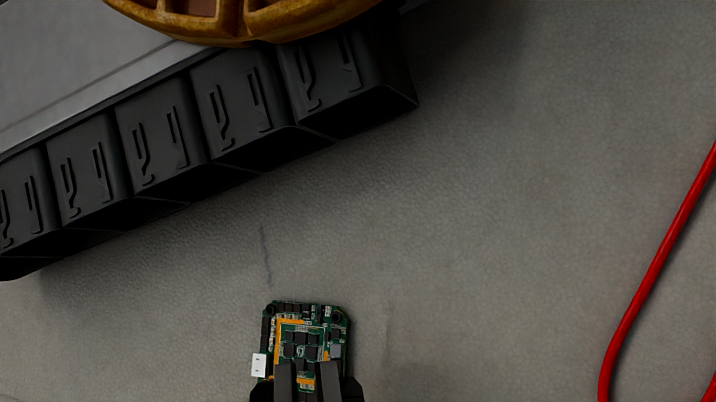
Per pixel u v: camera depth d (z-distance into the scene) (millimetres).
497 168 224
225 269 261
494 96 226
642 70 210
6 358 299
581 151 214
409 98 216
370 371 235
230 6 197
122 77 230
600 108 213
